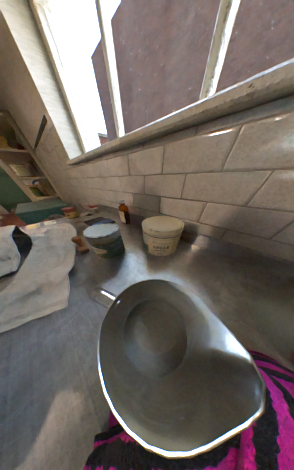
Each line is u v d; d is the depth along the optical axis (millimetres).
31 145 1153
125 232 442
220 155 194
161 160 274
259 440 55
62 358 138
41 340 154
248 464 52
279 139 145
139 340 148
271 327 158
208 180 228
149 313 177
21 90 584
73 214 605
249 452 54
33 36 409
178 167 254
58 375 126
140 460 65
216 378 77
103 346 75
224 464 58
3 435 98
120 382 72
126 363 109
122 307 126
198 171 232
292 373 108
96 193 682
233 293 204
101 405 109
